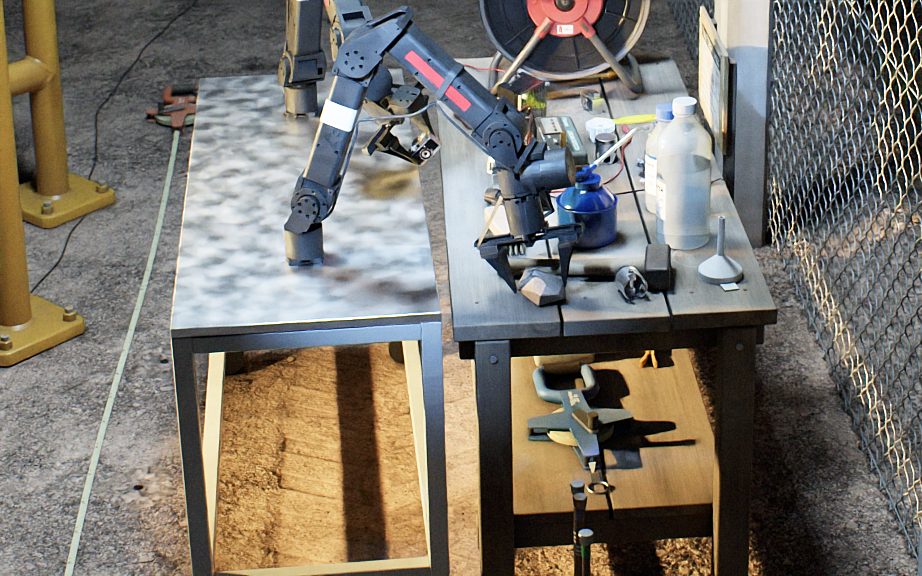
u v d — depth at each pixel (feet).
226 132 11.889
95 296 14.513
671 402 11.431
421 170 16.816
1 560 11.237
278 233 10.512
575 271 10.222
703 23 12.137
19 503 11.821
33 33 15.512
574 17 12.508
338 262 10.176
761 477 12.159
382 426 12.747
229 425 12.750
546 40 12.642
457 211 11.068
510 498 10.082
